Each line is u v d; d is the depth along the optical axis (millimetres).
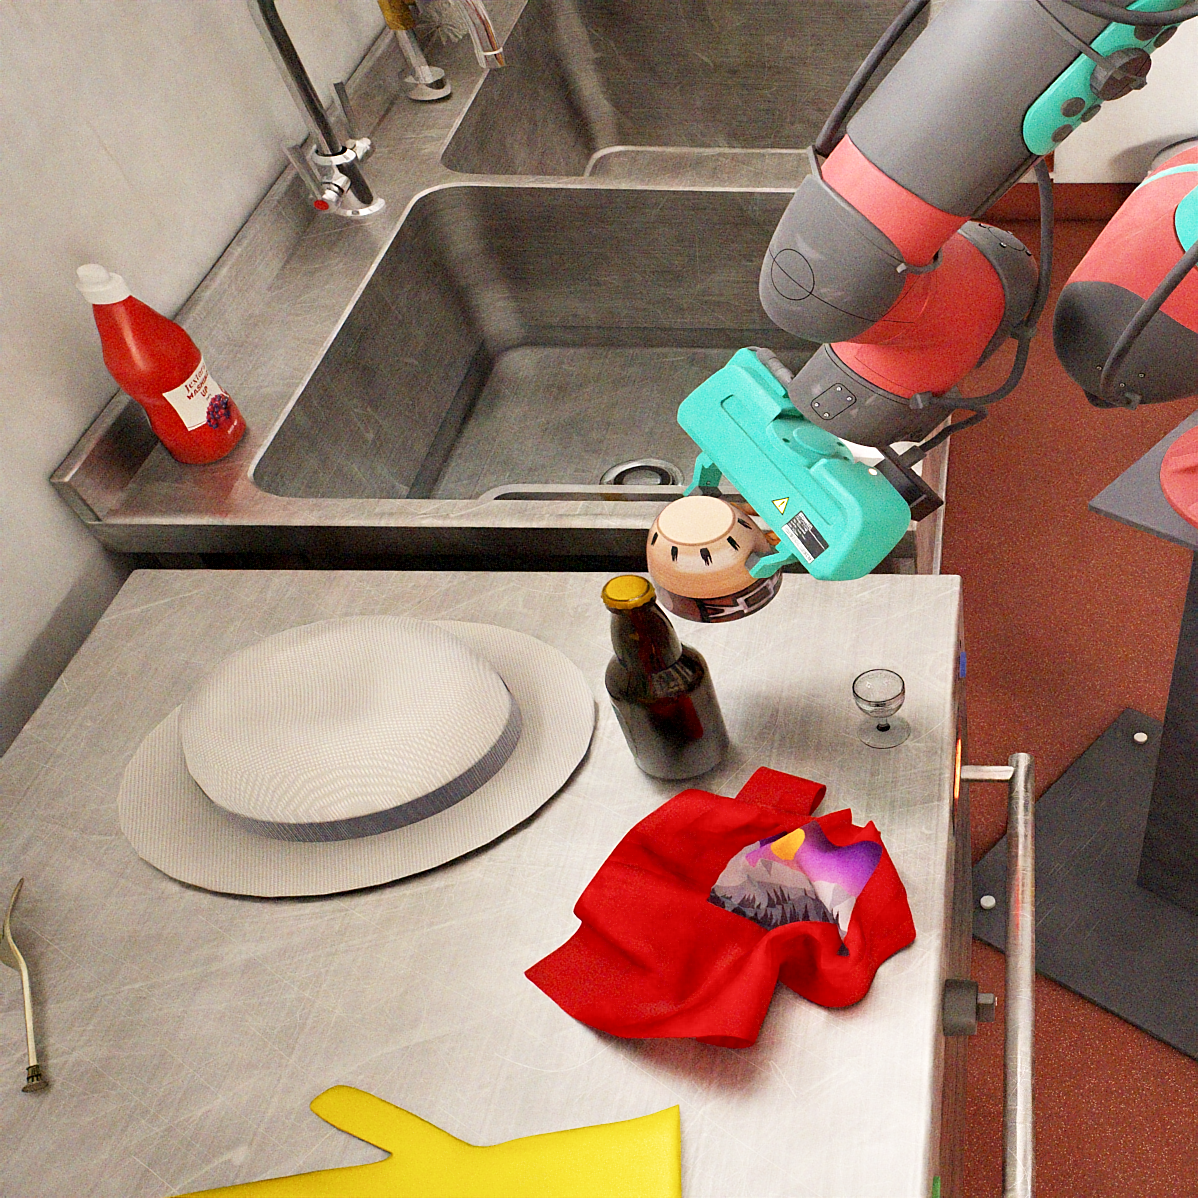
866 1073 913
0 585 1197
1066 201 3194
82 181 1297
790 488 984
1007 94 705
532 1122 895
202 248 1470
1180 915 1923
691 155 2334
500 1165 866
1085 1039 1812
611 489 1601
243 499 1310
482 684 1053
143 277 1376
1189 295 860
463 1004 951
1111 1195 1681
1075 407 2744
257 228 1537
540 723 1112
